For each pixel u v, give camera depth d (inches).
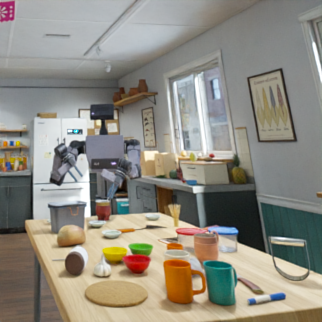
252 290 42.82
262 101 133.28
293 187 118.09
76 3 135.67
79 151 109.76
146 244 59.13
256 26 138.09
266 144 130.54
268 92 130.53
